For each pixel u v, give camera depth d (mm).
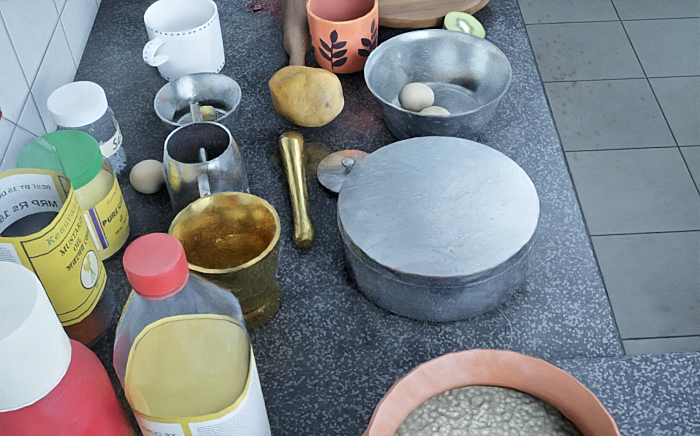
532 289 808
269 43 1116
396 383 540
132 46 1123
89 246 734
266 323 791
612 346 758
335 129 986
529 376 551
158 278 456
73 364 496
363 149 959
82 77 1078
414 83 993
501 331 775
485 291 762
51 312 464
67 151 797
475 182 810
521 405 575
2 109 854
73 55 1080
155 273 455
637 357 725
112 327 794
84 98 879
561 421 565
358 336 777
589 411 526
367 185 813
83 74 1083
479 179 813
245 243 803
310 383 719
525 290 807
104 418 511
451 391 585
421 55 1015
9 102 872
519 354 551
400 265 743
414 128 920
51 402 478
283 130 988
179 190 846
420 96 977
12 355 437
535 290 807
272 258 733
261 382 722
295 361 760
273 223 753
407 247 755
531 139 961
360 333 779
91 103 873
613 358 726
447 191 802
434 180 813
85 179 783
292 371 752
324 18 1070
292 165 906
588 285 809
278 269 837
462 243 756
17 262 678
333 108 947
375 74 978
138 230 882
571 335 769
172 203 879
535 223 773
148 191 908
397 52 1001
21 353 440
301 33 1064
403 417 542
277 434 686
